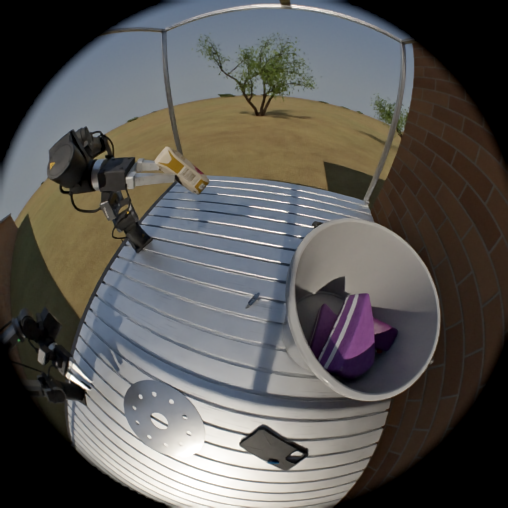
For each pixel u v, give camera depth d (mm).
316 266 321
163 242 543
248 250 519
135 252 518
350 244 290
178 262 493
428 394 139
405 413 170
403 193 538
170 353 331
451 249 249
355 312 213
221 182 771
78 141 108
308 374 306
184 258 502
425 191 378
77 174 127
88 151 156
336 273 360
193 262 499
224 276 465
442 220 294
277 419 244
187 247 528
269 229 573
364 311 204
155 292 429
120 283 440
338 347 186
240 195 697
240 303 418
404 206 535
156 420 210
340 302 406
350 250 301
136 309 393
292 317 161
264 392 285
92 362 263
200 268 481
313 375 311
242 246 529
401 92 223
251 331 375
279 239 546
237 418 242
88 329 325
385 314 279
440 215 303
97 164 158
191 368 313
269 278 463
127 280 448
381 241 257
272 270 476
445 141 190
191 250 521
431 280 172
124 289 428
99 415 150
